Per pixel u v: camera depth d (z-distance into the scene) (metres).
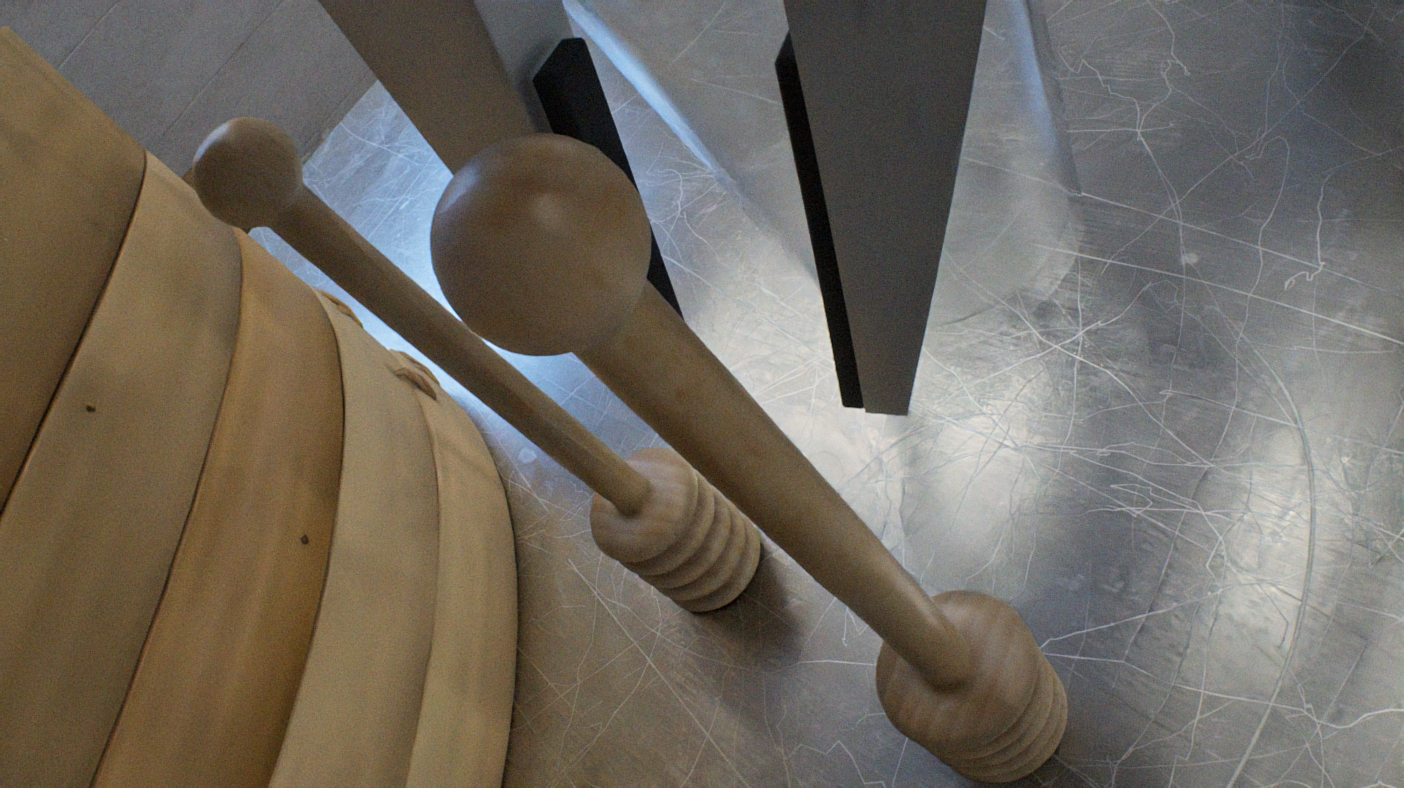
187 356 0.131
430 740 0.146
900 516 0.148
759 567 0.157
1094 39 0.185
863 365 0.067
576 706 0.161
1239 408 0.126
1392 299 0.120
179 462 0.120
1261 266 0.136
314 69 2.293
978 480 0.144
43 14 1.783
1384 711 0.093
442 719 0.150
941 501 0.146
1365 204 0.130
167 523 0.115
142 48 1.971
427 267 0.285
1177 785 0.103
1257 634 0.108
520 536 0.193
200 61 2.080
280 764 0.121
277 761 0.121
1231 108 0.156
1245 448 0.122
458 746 0.152
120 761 0.100
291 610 0.130
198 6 2.034
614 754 0.151
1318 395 0.119
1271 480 0.117
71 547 0.101
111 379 0.115
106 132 0.146
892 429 0.159
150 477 0.115
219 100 2.143
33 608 0.095
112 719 0.100
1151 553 0.122
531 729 0.163
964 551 0.139
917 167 0.051
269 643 0.124
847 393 0.071
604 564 0.176
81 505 0.104
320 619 0.134
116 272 0.124
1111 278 0.151
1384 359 0.116
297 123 2.304
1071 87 0.181
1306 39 0.154
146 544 0.111
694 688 0.150
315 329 0.174
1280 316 0.129
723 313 0.199
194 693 0.112
